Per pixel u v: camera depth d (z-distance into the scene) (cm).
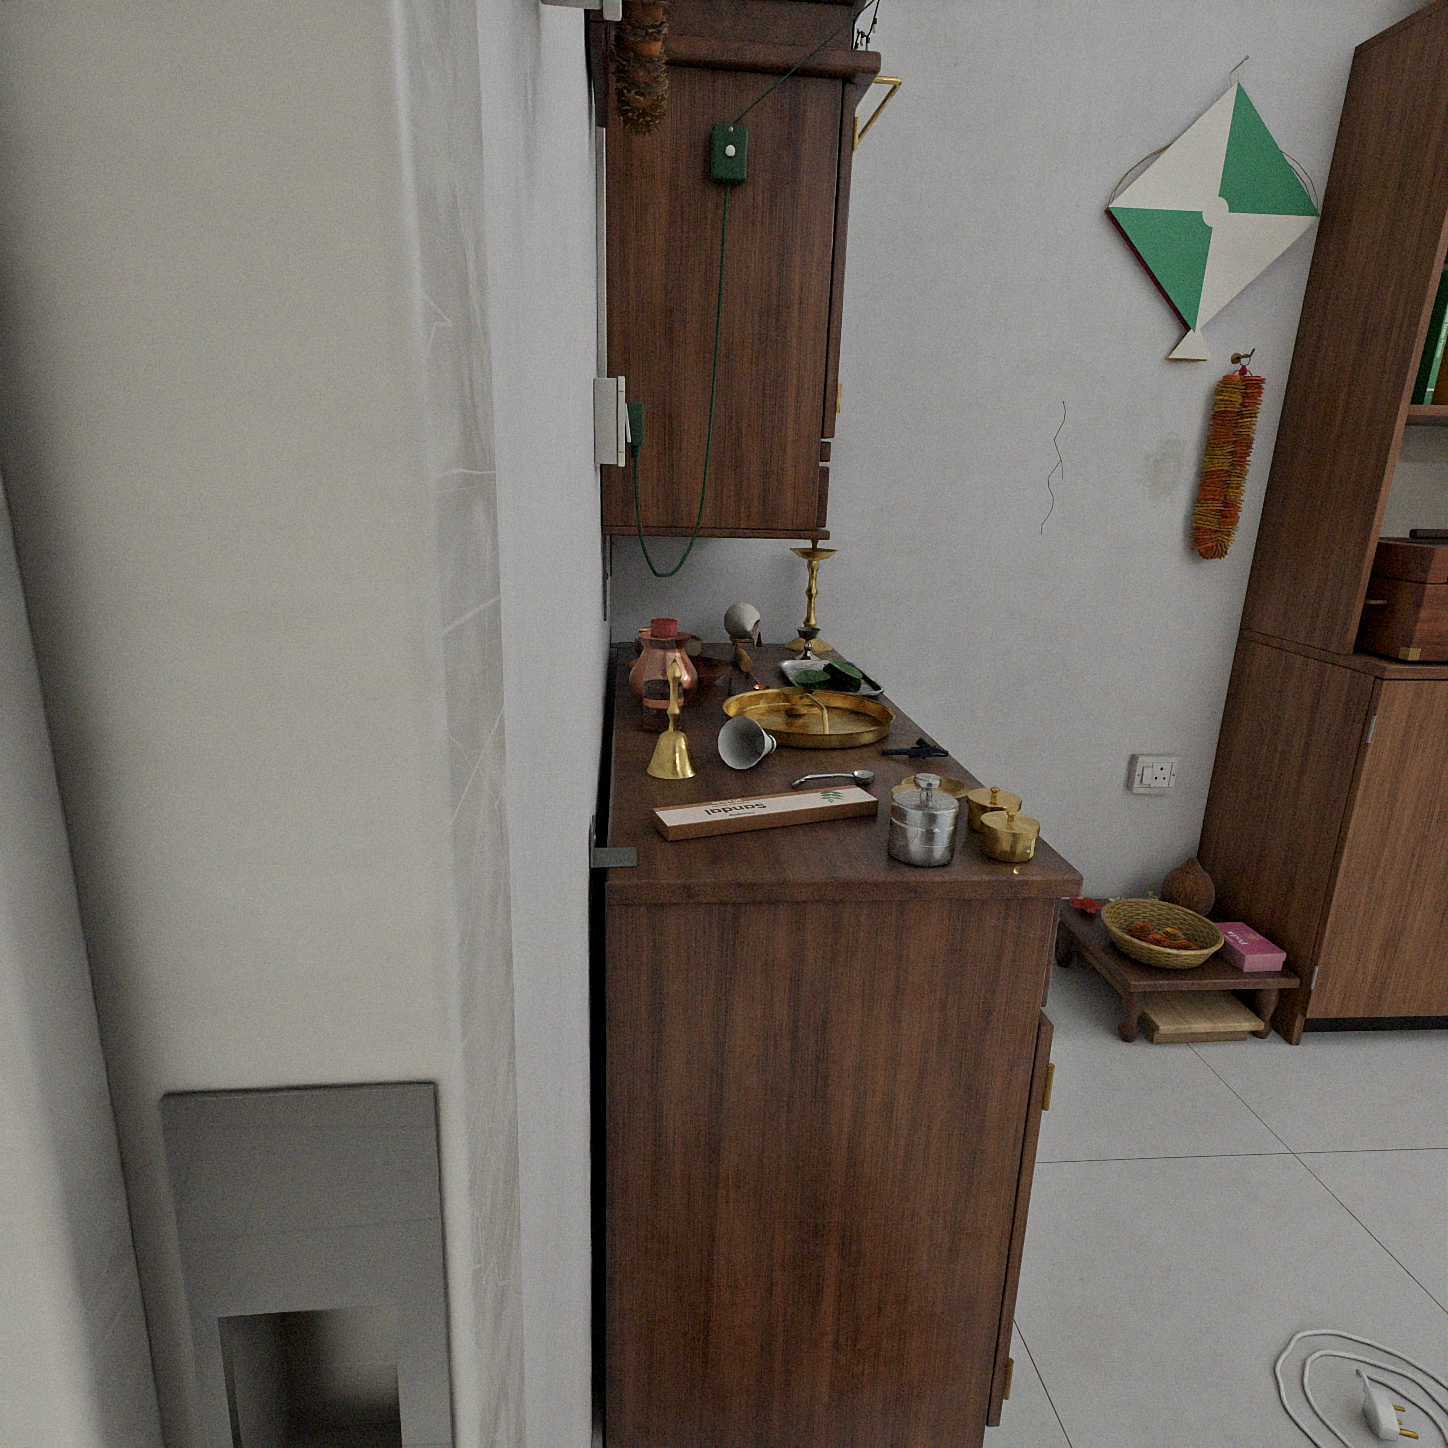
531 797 32.1
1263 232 176.4
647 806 97.3
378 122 8.0
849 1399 99.9
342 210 8.1
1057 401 183.6
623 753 114.5
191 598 8.9
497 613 13.5
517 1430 16.7
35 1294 9.4
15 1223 9.2
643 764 110.6
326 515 8.8
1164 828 212.5
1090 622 197.0
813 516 119.4
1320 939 177.7
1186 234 175.1
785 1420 99.8
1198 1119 163.2
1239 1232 139.5
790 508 118.9
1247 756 197.7
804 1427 100.4
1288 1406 113.7
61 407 8.3
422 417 8.8
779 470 117.4
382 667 9.2
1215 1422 111.9
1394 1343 123.2
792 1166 91.0
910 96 166.4
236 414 8.5
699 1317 94.9
